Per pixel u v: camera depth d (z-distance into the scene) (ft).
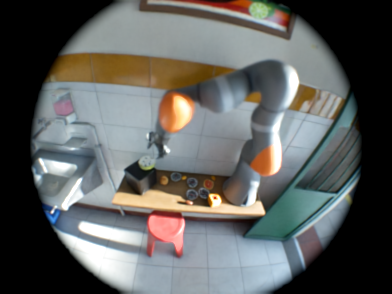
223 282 3.733
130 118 2.716
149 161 2.852
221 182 3.502
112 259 3.773
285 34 1.840
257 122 2.035
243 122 2.781
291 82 1.450
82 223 4.393
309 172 3.697
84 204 4.701
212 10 1.724
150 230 3.405
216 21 1.834
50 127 2.788
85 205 4.741
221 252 4.447
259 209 3.030
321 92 2.384
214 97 1.634
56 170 3.072
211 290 3.527
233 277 3.866
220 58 2.136
